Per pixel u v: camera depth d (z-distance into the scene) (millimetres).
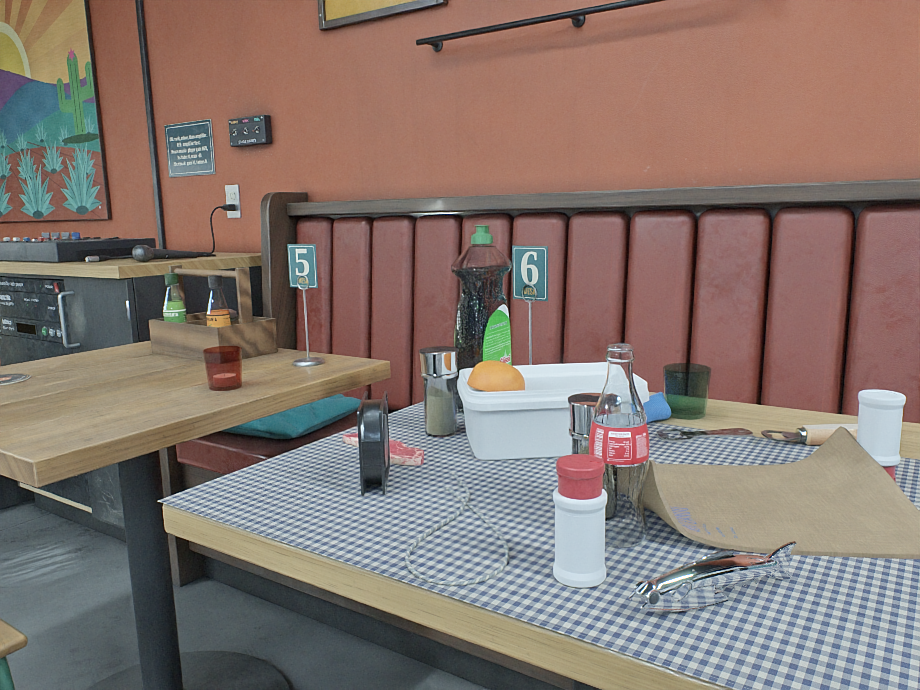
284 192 2305
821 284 1503
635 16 1715
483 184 2016
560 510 566
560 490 568
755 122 1608
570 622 521
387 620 1704
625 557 616
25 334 2444
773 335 1564
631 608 537
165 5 2627
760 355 1602
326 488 789
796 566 594
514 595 560
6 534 2488
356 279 2205
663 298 1688
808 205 1541
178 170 2730
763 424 987
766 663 469
